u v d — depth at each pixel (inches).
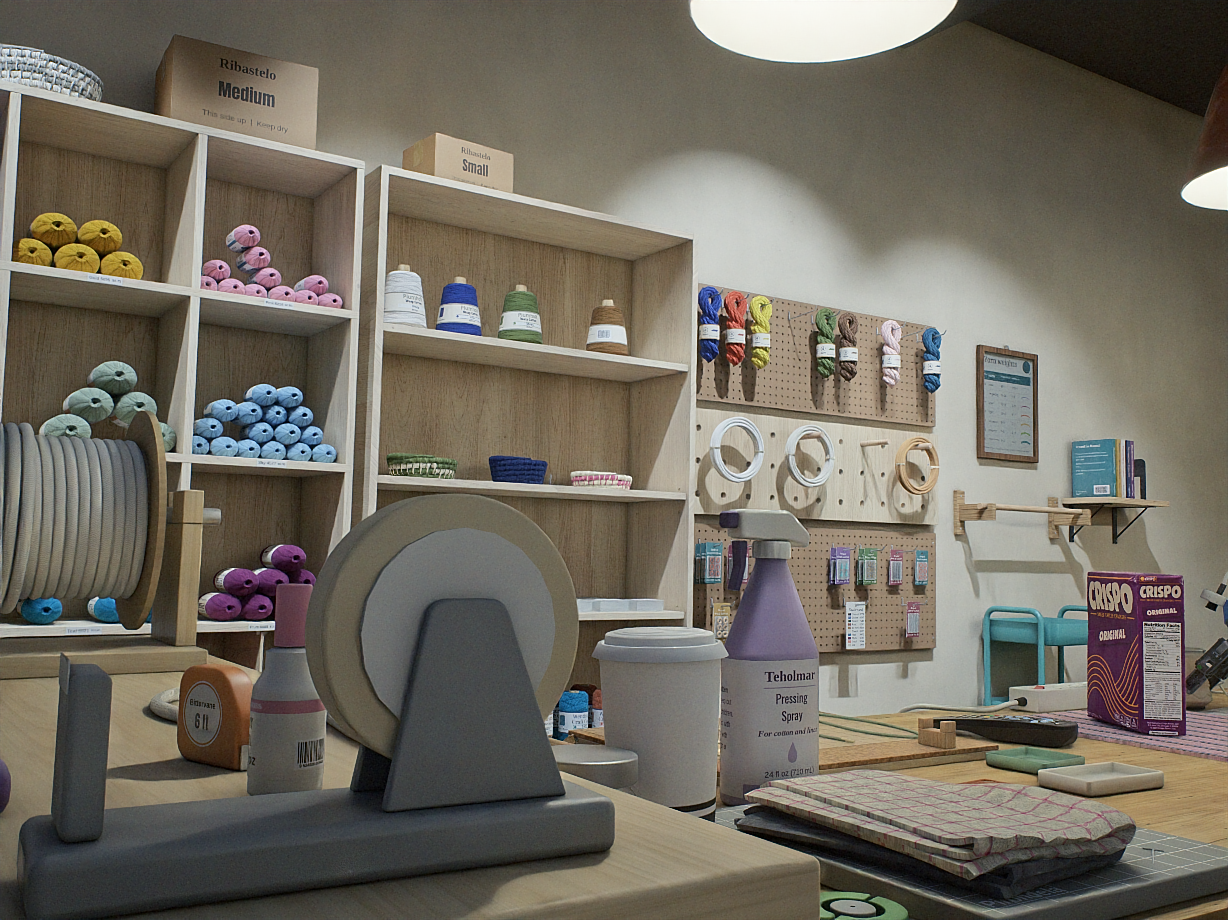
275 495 107.69
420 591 15.80
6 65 88.51
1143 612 59.77
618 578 128.84
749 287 142.91
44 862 12.85
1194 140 202.71
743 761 40.42
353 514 103.57
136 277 92.85
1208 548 197.81
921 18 47.58
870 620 150.22
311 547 105.64
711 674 30.48
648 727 29.85
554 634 16.78
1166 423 192.95
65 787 13.39
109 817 14.70
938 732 51.23
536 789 16.23
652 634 30.36
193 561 40.09
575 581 125.64
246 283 107.34
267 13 110.49
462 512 16.31
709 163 140.42
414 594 15.75
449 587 16.01
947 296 163.80
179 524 40.27
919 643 154.94
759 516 41.70
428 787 15.44
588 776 26.66
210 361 105.08
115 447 39.36
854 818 31.68
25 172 97.53
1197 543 196.01
